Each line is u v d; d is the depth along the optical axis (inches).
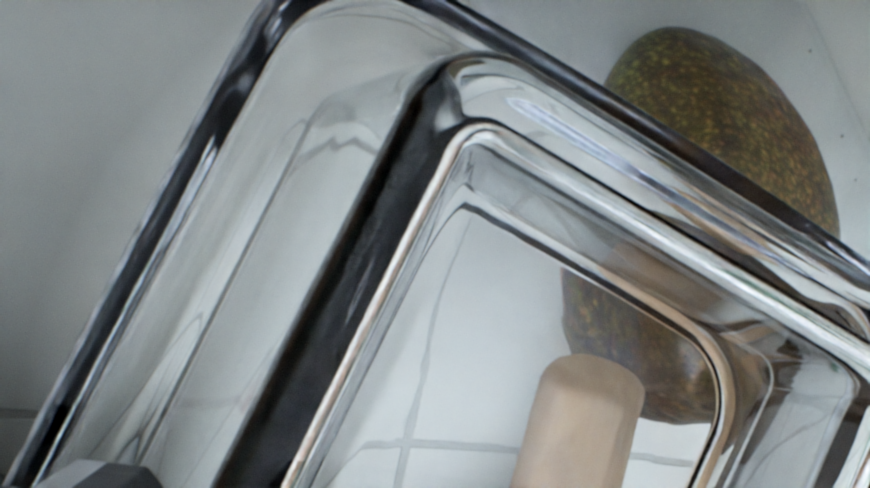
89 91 12.35
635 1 13.76
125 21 12.21
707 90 12.65
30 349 13.21
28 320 13.07
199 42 12.56
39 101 12.20
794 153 12.78
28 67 12.04
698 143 12.40
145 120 12.68
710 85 12.70
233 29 12.64
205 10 12.46
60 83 12.21
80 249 12.97
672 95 12.68
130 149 12.74
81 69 12.23
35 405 13.49
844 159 15.83
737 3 14.27
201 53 12.62
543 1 13.34
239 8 12.58
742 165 12.37
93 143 12.57
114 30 12.20
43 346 13.25
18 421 13.49
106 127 12.56
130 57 12.36
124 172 12.81
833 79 15.27
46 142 12.39
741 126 12.53
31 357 13.25
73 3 11.95
